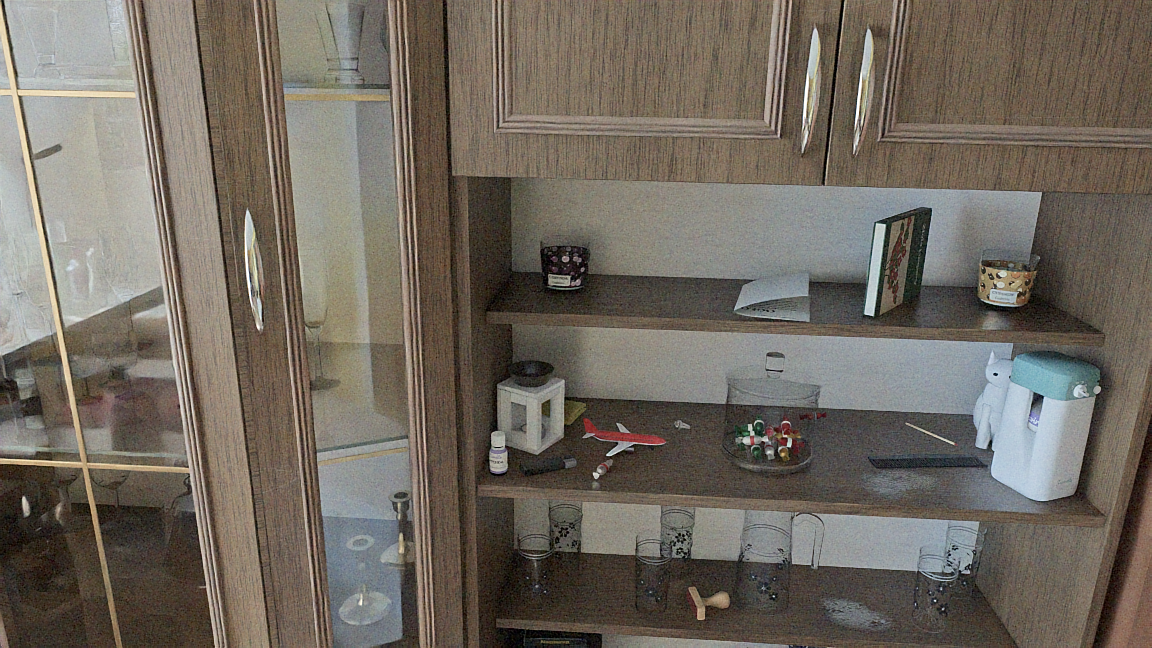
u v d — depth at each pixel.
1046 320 1.116
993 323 1.098
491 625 1.266
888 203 1.264
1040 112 0.876
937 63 0.869
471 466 1.075
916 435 1.272
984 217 1.260
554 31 0.886
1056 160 0.890
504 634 1.413
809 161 0.909
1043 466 1.061
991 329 1.071
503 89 0.905
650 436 1.196
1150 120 0.871
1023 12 0.848
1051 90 0.869
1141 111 0.869
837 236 1.285
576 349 1.373
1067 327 1.086
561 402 1.215
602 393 1.394
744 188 1.272
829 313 1.130
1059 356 1.083
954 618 1.326
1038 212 1.252
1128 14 0.842
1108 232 1.065
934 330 1.074
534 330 1.367
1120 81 0.862
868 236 1.281
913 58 0.869
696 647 1.538
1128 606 1.063
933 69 0.871
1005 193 1.247
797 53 0.875
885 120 0.887
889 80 0.876
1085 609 1.085
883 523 1.432
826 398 1.368
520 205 1.305
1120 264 1.036
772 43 0.872
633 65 0.891
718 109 0.898
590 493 1.085
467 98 0.914
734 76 0.887
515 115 0.914
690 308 1.141
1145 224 0.988
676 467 1.153
